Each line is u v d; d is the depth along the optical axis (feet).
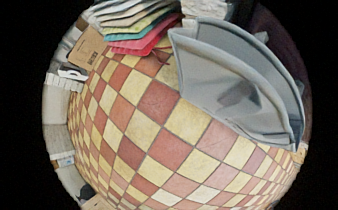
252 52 0.237
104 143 1.200
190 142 1.029
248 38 0.187
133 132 1.124
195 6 0.251
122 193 1.102
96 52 1.238
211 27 0.260
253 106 0.170
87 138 1.304
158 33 1.063
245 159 0.900
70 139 1.509
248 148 0.910
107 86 1.263
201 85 0.400
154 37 1.060
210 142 0.998
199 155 1.002
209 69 0.245
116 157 1.148
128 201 1.072
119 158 1.138
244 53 0.283
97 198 0.951
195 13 0.316
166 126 1.076
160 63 1.131
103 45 1.301
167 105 1.092
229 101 0.327
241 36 0.206
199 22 0.248
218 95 0.370
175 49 0.239
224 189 0.893
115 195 1.126
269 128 0.278
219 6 0.180
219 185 0.916
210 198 0.903
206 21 0.231
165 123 1.089
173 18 0.970
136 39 0.951
